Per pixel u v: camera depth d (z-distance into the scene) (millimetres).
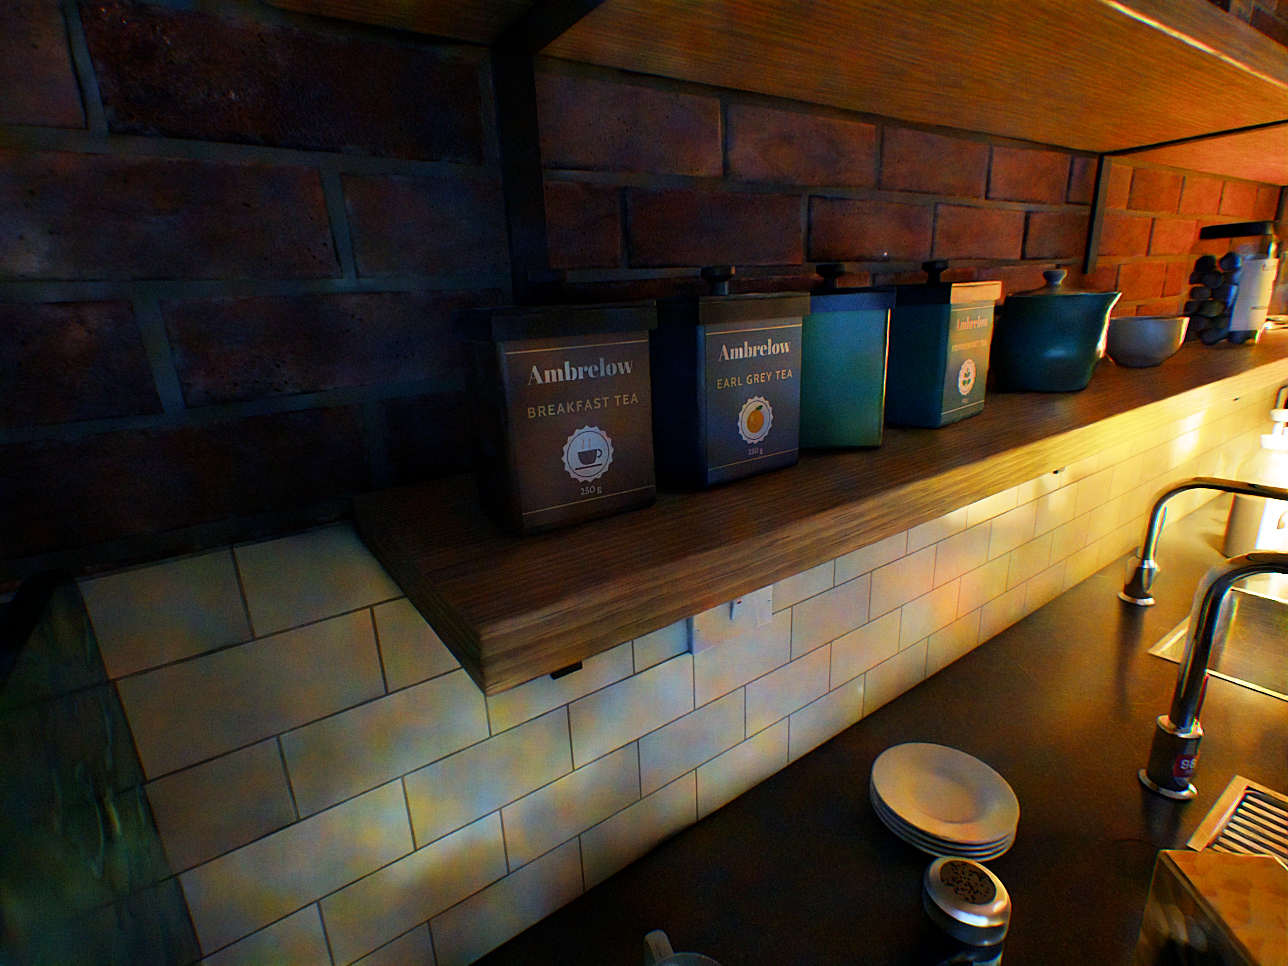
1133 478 1283
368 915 509
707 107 547
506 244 472
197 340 379
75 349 350
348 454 442
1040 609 1141
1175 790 715
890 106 617
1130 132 790
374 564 453
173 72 348
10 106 318
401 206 427
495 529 352
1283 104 691
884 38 446
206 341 382
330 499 443
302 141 388
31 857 198
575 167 492
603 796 629
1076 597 1177
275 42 371
